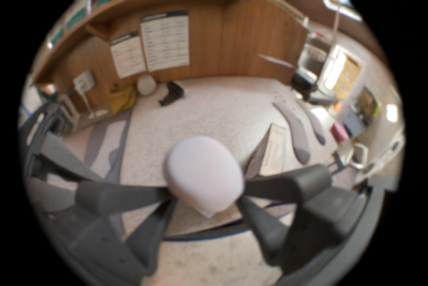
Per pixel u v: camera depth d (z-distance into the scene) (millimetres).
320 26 818
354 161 1106
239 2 150
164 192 62
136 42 246
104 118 281
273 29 304
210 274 109
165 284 74
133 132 261
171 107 325
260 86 456
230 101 357
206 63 417
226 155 57
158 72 384
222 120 300
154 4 147
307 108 381
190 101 346
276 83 515
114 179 172
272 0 199
